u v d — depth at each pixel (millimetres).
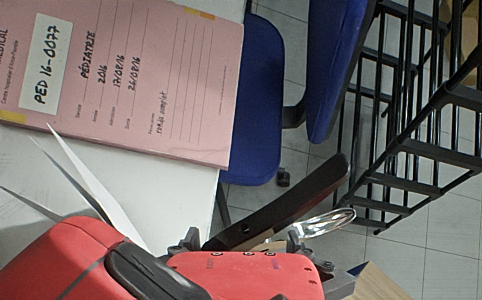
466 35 1603
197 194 460
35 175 407
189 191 458
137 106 435
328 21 436
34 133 411
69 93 414
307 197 225
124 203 433
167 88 448
